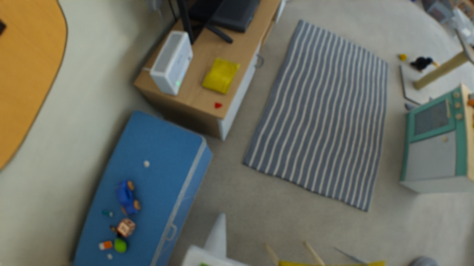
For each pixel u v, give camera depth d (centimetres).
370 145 110.6
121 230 53.8
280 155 107.3
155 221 59.7
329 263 92.3
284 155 107.4
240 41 72.4
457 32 69.3
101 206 59.8
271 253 82.5
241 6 72.8
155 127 68.3
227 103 65.2
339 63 126.0
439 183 75.4
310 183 103.3
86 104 51.7
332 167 106.4
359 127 113.5
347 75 123.6
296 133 110.9
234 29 72.3
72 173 54.1
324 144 109.8
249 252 93.9
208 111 64.3
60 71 37.7
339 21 139.6
